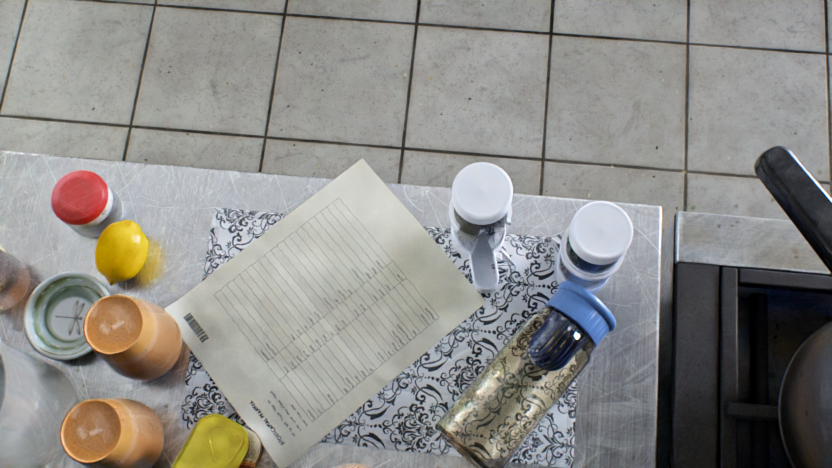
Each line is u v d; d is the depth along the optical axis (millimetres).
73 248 1069
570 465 977
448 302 1032
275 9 2174
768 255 1051
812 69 2079
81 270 1061
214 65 2136
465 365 1012
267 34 2155
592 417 992
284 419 1001
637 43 2114
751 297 1124
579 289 960
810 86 2067
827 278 1039
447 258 1047
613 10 2141
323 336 1025
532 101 2081
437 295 1035
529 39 2127
